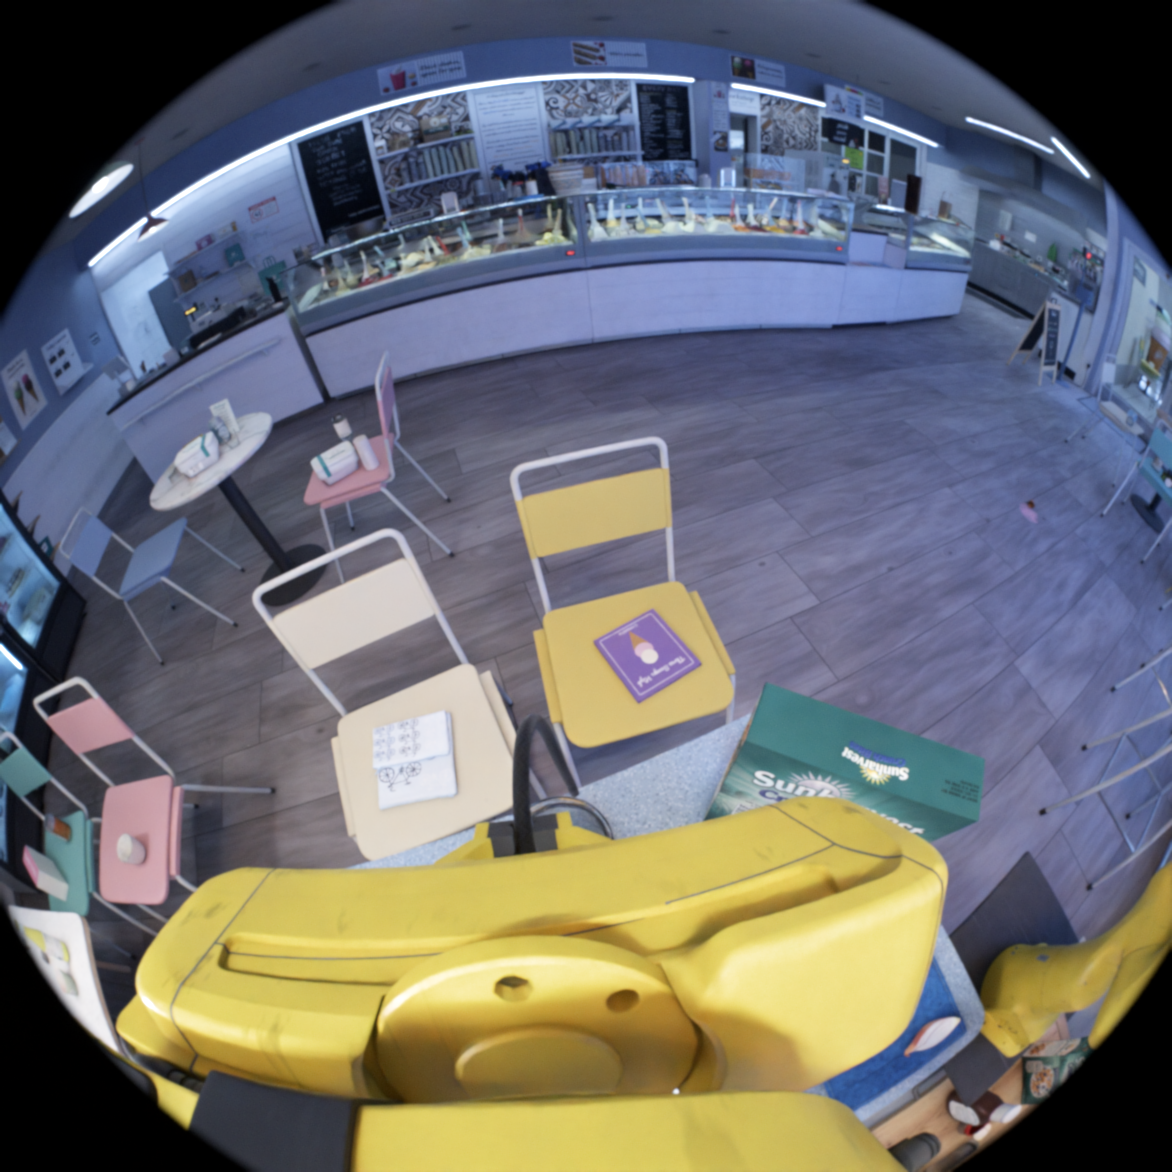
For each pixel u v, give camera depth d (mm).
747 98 3727
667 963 72
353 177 3377
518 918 92
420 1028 58
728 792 435
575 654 1076
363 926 86
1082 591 1549
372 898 99
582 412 2670
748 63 3008
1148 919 169
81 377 2521
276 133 2322
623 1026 64
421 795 879
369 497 2355
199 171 2153
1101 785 825
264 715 1561
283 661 1717
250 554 2190
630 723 959
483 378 3152
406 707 1023
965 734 1276
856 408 2542
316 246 2401
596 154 3957
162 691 1664
